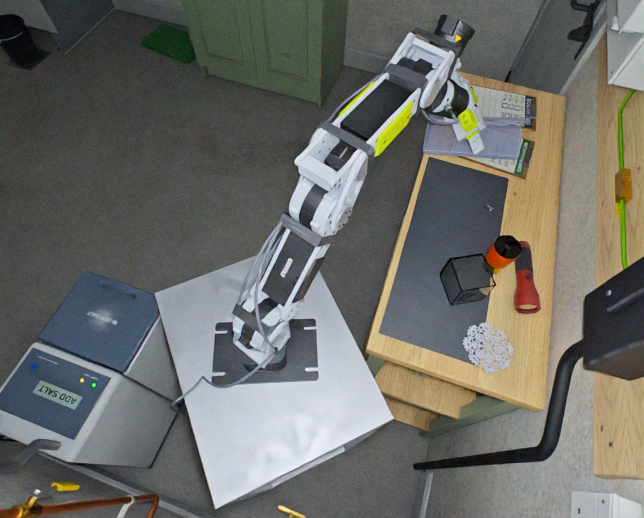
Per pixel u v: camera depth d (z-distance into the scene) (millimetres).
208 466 695
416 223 968
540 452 664
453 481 1147
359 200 2066
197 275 1833
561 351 784
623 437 526
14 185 2051
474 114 717
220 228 1959
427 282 892
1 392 1026
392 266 910
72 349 1092
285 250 623
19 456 812
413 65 572
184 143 2223
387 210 2040
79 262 1848
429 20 2198
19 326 1694
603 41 1021
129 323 1132
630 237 648
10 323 1699
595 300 571
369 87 573
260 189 2083
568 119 1146
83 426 998
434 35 593
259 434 722
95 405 1022
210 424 728
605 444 555
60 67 2503
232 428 726
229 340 795
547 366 809
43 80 2440
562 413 650
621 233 653
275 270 637
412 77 569
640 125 724
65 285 1790
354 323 1741
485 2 2036
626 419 531
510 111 1165
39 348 1089
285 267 628
